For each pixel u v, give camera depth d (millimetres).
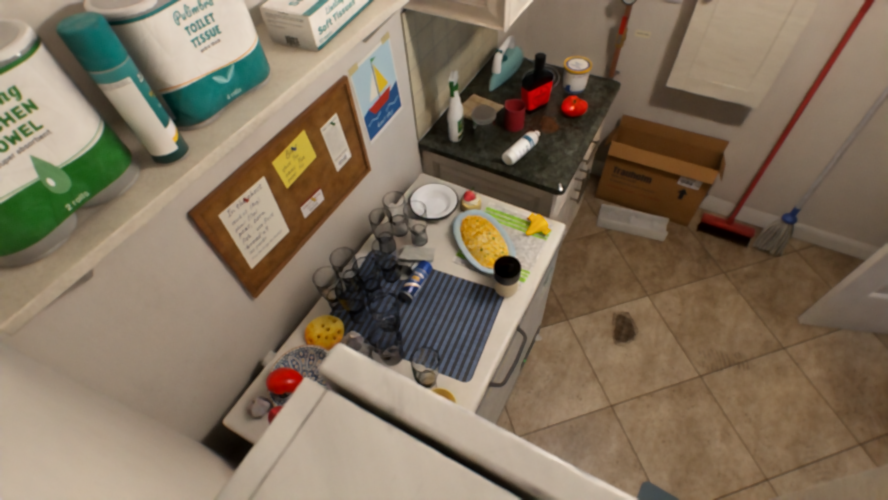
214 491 658
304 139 1219
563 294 2412
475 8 1289
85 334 886
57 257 618
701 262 2498
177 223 978
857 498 501
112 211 665
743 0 1757
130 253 908
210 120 773
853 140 2079
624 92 2439
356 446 175
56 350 847
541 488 165
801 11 1690
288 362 1323
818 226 2467
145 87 639
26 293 584
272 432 180
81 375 909
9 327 565
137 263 929
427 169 1942
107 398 928
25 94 536
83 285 848
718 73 1991
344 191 1475
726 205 2633
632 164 2505
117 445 538
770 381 2097
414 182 1760
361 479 169
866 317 2123
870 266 1847
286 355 1319
